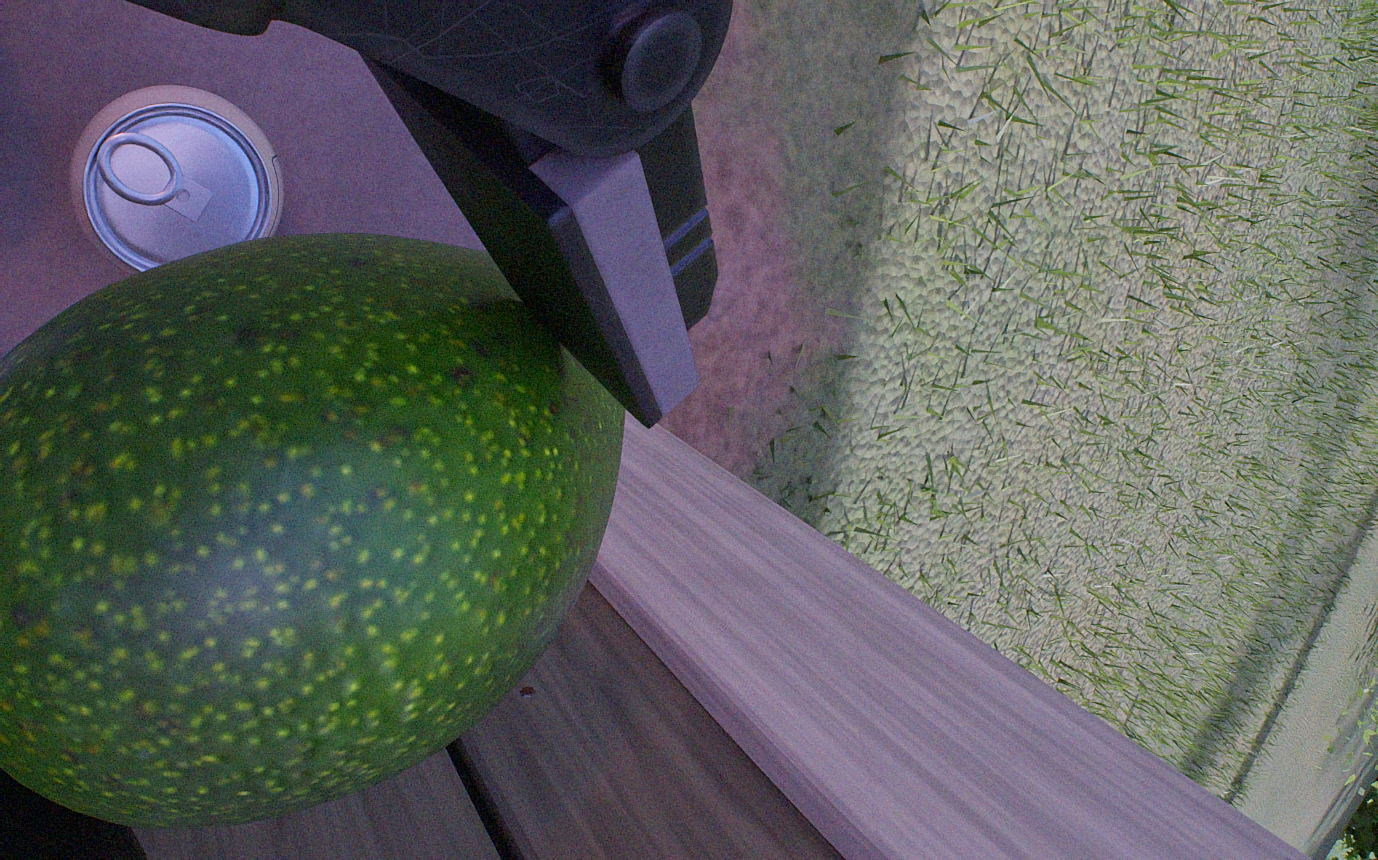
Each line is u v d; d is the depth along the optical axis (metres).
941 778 0.268
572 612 0.370
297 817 0.240
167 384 0.051
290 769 0.056
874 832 0.242
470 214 0.064
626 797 0.269
